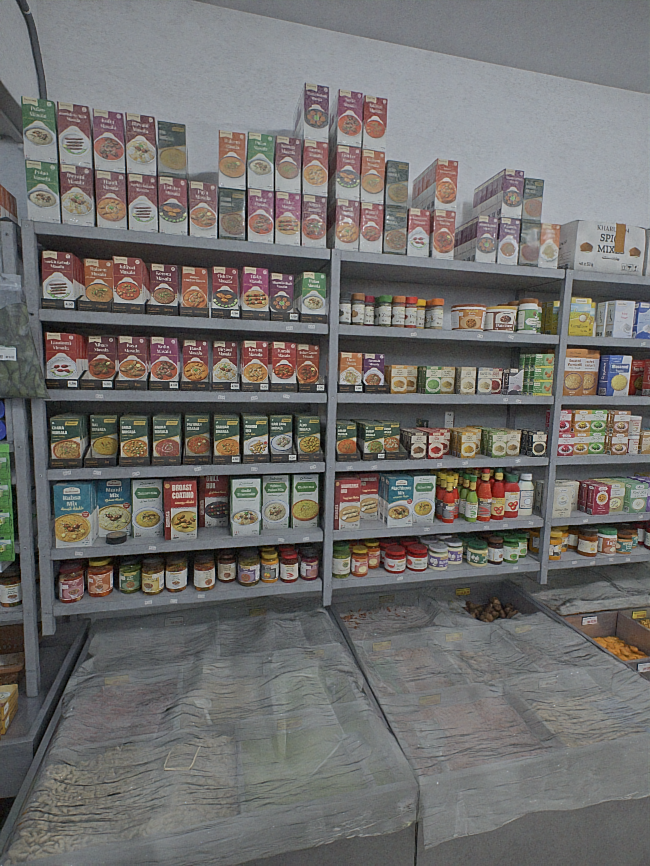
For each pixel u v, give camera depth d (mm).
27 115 1384
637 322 1993
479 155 2049
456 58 1972
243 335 1861
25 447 1472
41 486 1497
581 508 2110
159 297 1592
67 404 1747
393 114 1937
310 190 1599
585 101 2139
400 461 1793
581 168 2176
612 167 2215
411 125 1961
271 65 1802
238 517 1680
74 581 1572
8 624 1822
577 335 1928
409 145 1969
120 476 1553
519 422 2266
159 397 1552
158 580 1642
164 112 1734
